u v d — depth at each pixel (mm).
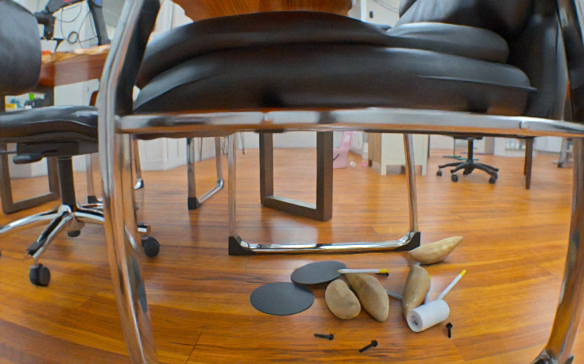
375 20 3691
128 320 259
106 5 4761
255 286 697
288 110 243
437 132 410
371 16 3669
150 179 2404
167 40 300
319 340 494
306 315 575
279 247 892
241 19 305
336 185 2069
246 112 242
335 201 1589
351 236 1043
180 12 1138
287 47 293
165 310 573
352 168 3036
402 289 659
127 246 260
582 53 234
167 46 299
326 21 303
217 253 897
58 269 701
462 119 244
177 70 294
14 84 759
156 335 487
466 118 244
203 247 943
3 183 1173
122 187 252
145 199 1640
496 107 302
